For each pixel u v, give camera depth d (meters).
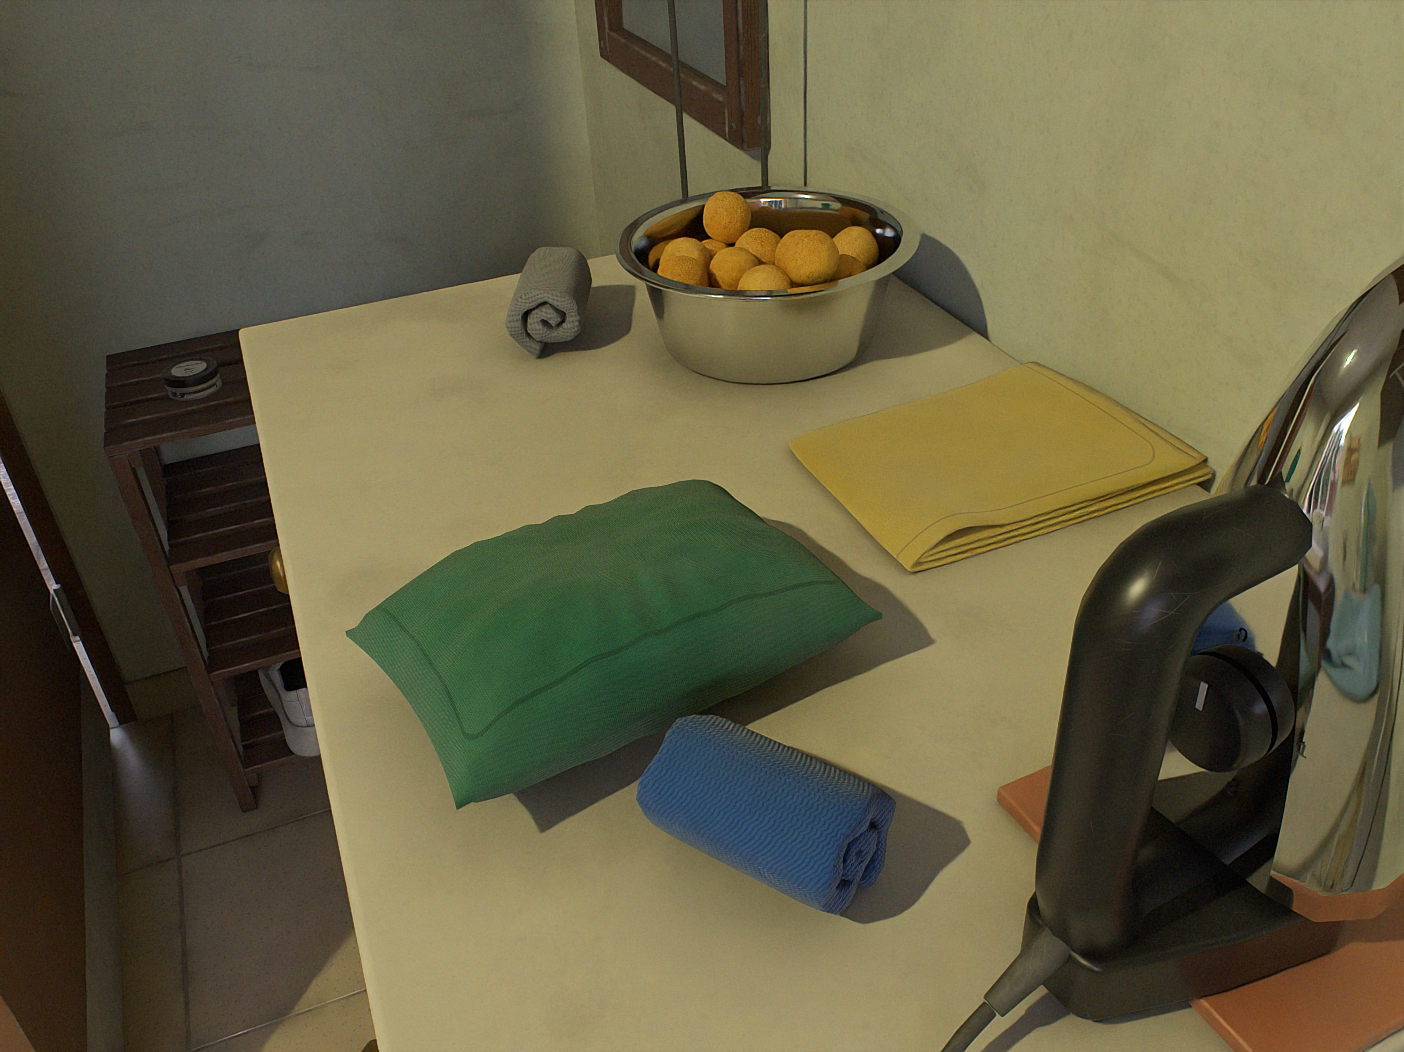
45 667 1.627
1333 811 0.380
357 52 1.589
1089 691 0.343
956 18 0.832
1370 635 0.352
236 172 1.609
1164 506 0.684
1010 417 0.756
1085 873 0.377
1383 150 0.549
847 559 0.659
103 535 1.792
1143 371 0.743
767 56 1.123
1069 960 0.406
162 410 1.512
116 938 1.577
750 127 1.152
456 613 0.523
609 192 1.730
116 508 1.779
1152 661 0.329
